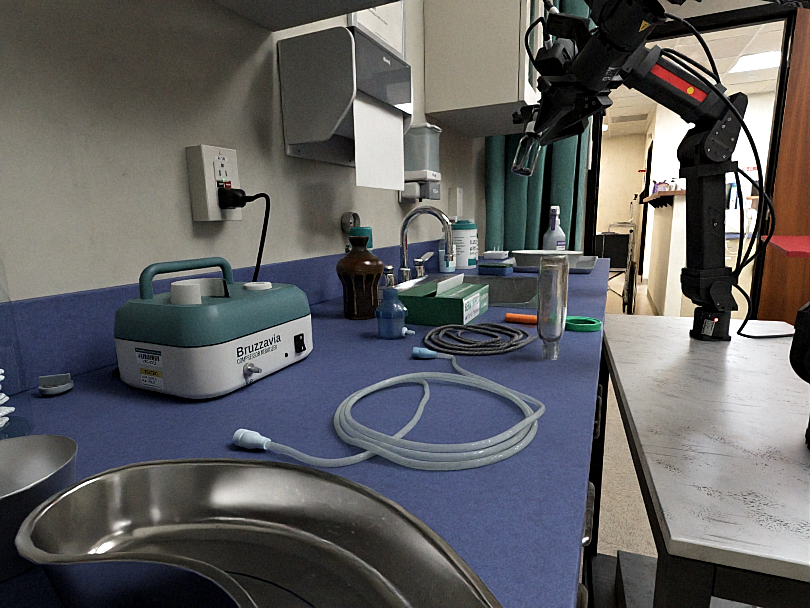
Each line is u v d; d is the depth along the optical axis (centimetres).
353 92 81.0
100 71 57.2
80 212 56.1
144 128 63.0
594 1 56.8
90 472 33.4
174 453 35.9
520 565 23.6
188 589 19.7
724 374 70.0
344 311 83.9
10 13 48.6
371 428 39.4
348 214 109.1
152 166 64.4
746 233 365.7
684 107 81.1
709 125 82.1
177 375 45.2
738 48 428.2
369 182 91.3
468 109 148.3
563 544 25.0
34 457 28.5
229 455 35.4
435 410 42.8
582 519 27.1
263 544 25.3
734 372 70.8
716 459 46.1
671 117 636.3
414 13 140.3
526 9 133.8
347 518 23.7
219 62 74.0
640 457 48.8
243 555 24.6
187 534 26.1
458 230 156.5
